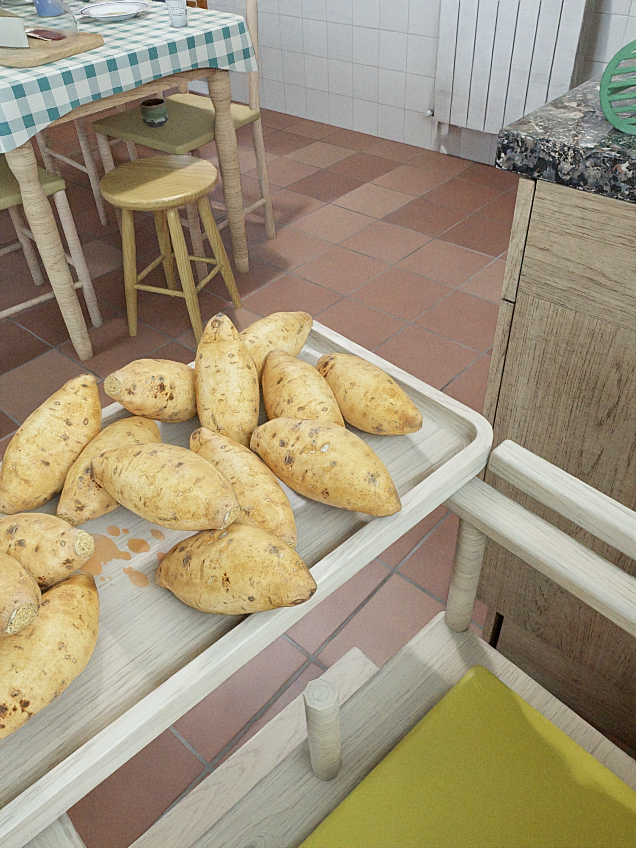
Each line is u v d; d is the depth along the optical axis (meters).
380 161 2.995
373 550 0.456
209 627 0.420
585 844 0.473
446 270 2.261
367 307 2.111
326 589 0.435
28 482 0.478
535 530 0.484
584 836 0.476
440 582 1.347
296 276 2.272
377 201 2.687
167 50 1.666
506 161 0.694
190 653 0.408
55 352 1.998
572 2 2.260
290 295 2.183
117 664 0.404
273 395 0.520
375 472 0.443
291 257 2.372
